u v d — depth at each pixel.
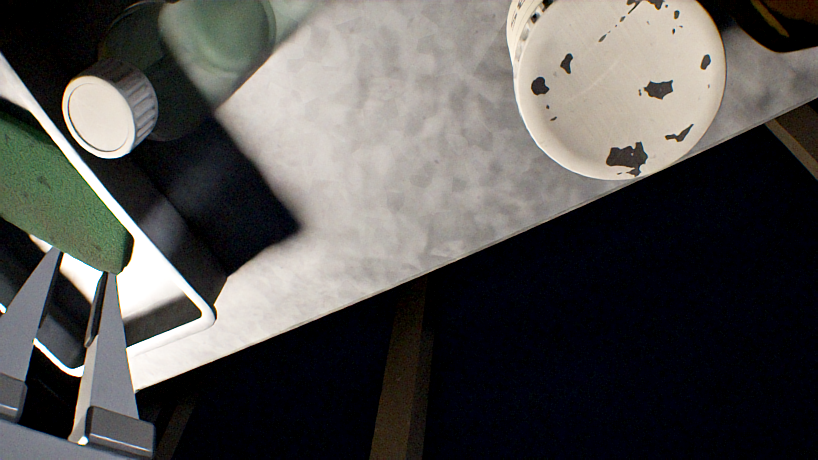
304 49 0.271
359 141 0.300
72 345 0.417
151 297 0.391
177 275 0.316
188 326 0.344
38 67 0.265
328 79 0.280
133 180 0.312
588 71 0.183
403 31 0.261
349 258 0.351
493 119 0.284
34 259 0.386
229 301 0.389
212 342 0.421
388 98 0.283
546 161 0.295
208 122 0.302
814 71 0.240
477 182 0.308
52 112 0.267
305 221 0.338
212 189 0.331
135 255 0.367
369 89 0.281
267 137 0.305
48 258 0.161
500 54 0.262
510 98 0.276
